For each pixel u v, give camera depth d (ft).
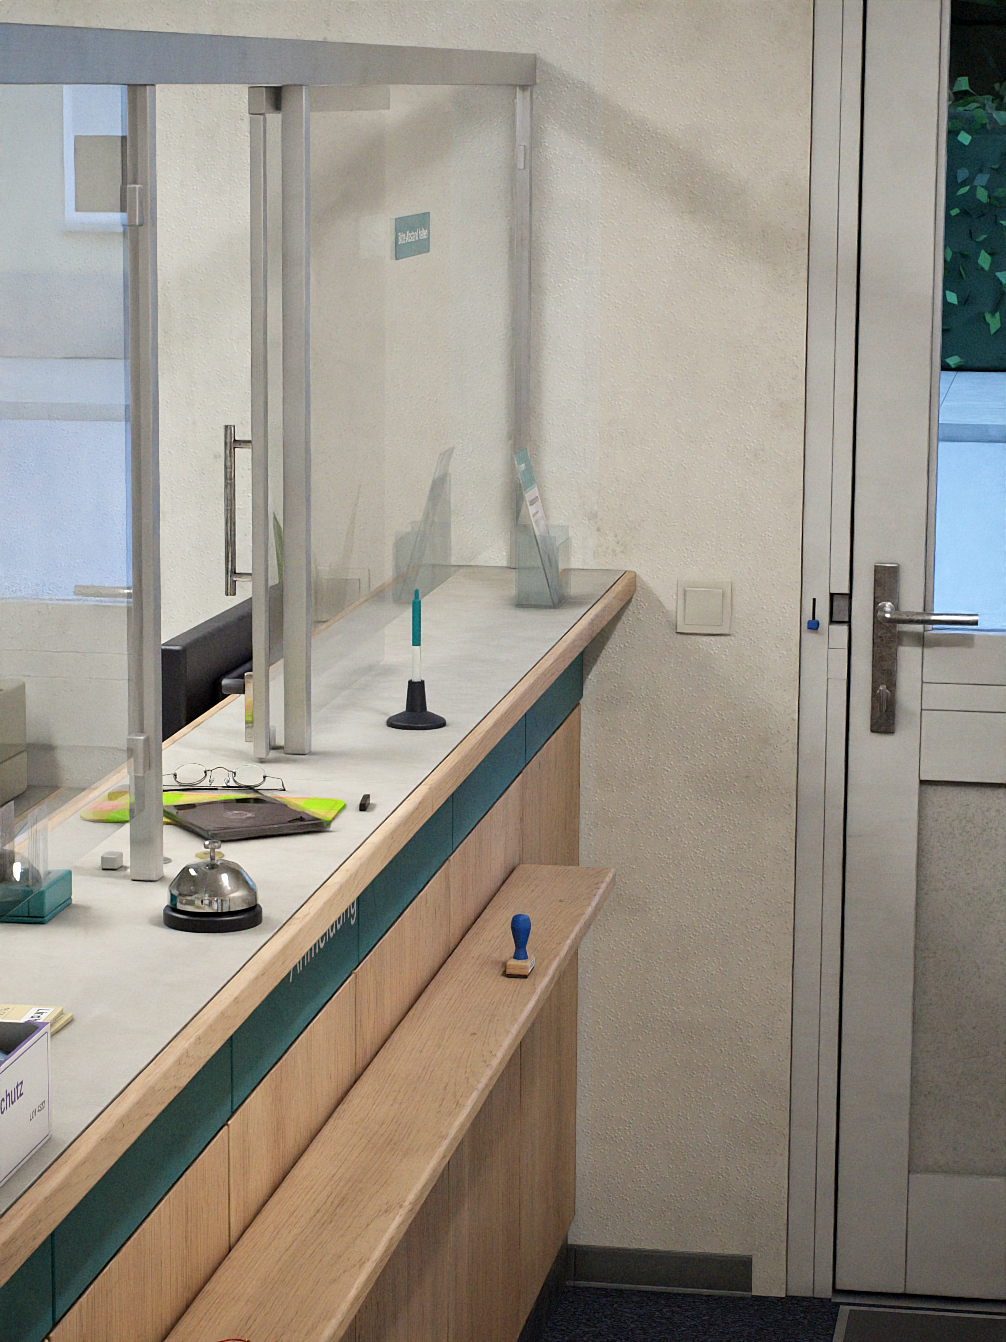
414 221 13.640
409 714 12.441
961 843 16.550
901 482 16.259
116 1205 8.705
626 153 16.181
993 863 16.540
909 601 16.346
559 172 16.249
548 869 14.707
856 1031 16.737
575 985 16.792
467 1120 11.271
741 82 16.037
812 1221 16.909
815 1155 16.852
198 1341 9.179
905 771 16.485
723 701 16.537
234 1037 9.881
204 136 16.506
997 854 16.529
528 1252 15.597
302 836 10.636
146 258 9.715
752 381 16.259
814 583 16.385
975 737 16.401
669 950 16.786
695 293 16.236
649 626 16.537
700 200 16.159
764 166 16.083
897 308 16.128
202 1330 9.260
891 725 16.433
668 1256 17.008
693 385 16.309
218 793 11.267
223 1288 9.582
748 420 16.293
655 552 16.473
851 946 16.671
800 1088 16.808
